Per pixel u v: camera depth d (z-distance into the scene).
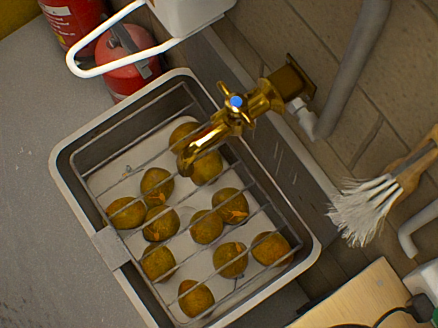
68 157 1.236
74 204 1.161
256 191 1.302
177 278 1.301
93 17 1.648
